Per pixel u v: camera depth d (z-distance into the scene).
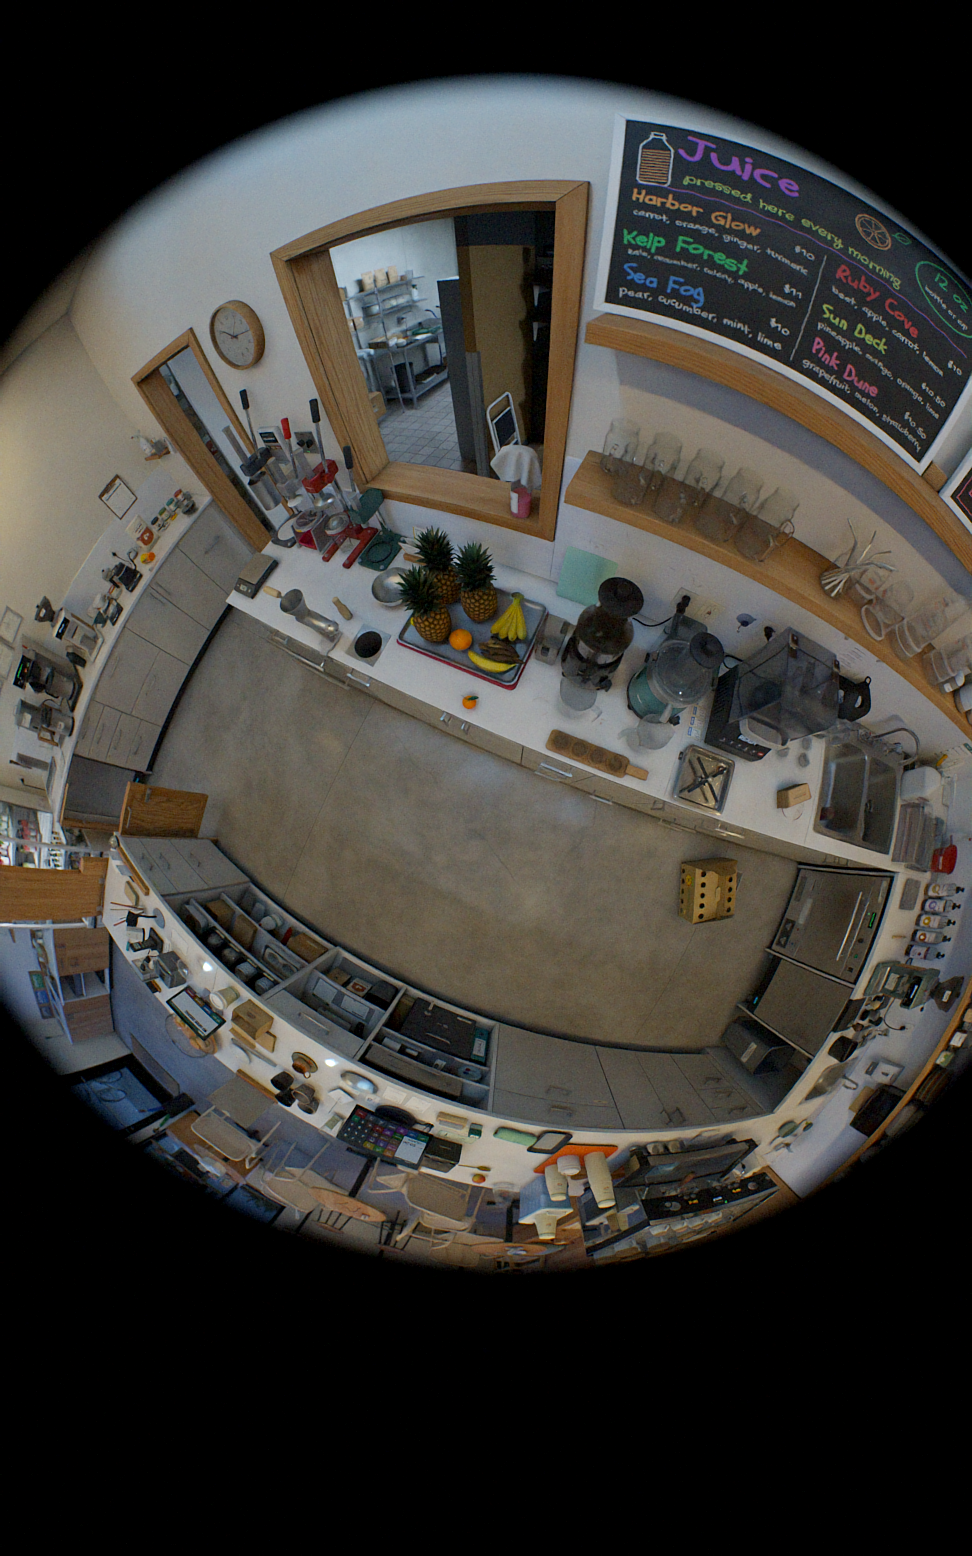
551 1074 0.896
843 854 0.870
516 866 1.752
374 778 1.934
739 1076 0.749
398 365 3.097
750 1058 0.818
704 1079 0.795
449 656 1.187
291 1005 0.800
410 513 1.258
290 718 2.068
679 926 1.567
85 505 0.966
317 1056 0.621
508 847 1.793
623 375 0.525
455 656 1.187
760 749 0.944
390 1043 0.890
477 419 2.062
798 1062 0.674
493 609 1.173
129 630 1.446
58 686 0.972
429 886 1.708
